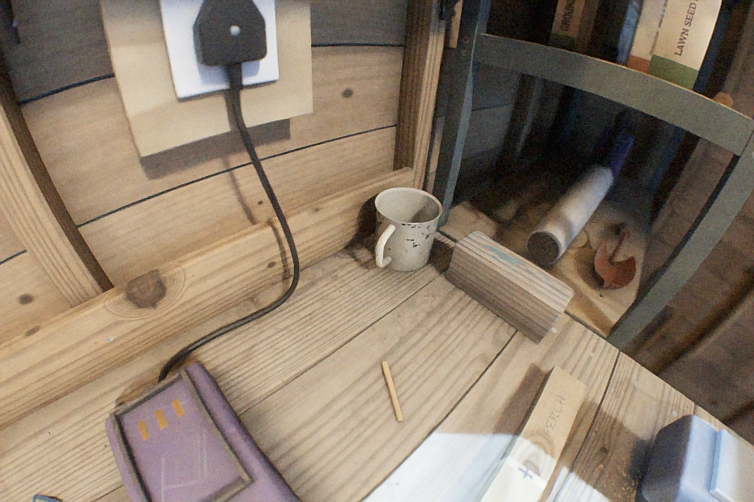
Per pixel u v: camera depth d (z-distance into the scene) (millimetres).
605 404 238
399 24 351
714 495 98
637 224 635
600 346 293
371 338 300
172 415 180
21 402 166
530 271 303
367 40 334
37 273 194
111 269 253
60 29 134
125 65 147
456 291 357
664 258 897
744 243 642
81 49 152
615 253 510
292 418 229
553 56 291
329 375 264
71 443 169
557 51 285
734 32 461
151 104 172
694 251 246
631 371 264
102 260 242
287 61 227
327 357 279
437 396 252
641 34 345
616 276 462
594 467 192
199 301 283
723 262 717
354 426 228
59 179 183
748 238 627
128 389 223
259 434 214
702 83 567
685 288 856
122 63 145
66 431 175
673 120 223
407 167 442
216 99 204
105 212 227
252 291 331
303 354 279
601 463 193
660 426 210
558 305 266
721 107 181
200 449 166
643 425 215
